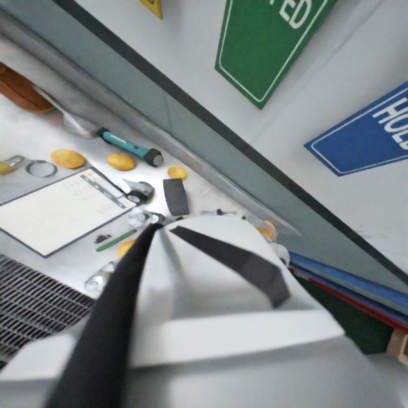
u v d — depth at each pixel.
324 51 0.093
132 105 0.323
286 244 0.679
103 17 0.166
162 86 0.211
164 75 0.190
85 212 0.341
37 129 0.341
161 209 0.398
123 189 0.377
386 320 0.597
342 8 0.077
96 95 0.351
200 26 0.120
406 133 0.088
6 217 0.300
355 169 0.127
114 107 0.353
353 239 0.282
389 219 0.186
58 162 0.322
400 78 0.086
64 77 0.369
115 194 0.354
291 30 0.077
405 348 0.605
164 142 0.367
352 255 0.353
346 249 0.342
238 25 0.087
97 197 0.353
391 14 0.071
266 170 0.246
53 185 0.331
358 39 0.082
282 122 0.153
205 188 0.446
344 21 0.080
